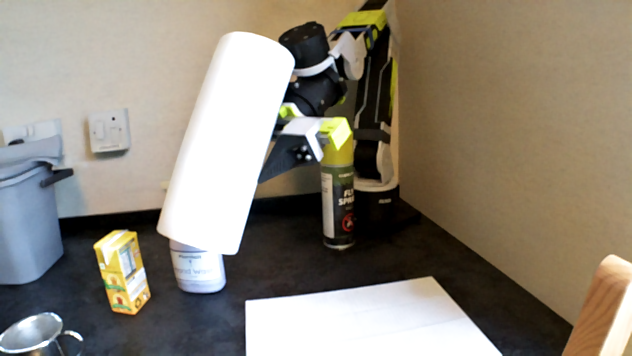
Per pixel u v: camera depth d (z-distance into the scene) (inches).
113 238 18.29
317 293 20.88
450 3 23.91
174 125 31.06
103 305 19.13
